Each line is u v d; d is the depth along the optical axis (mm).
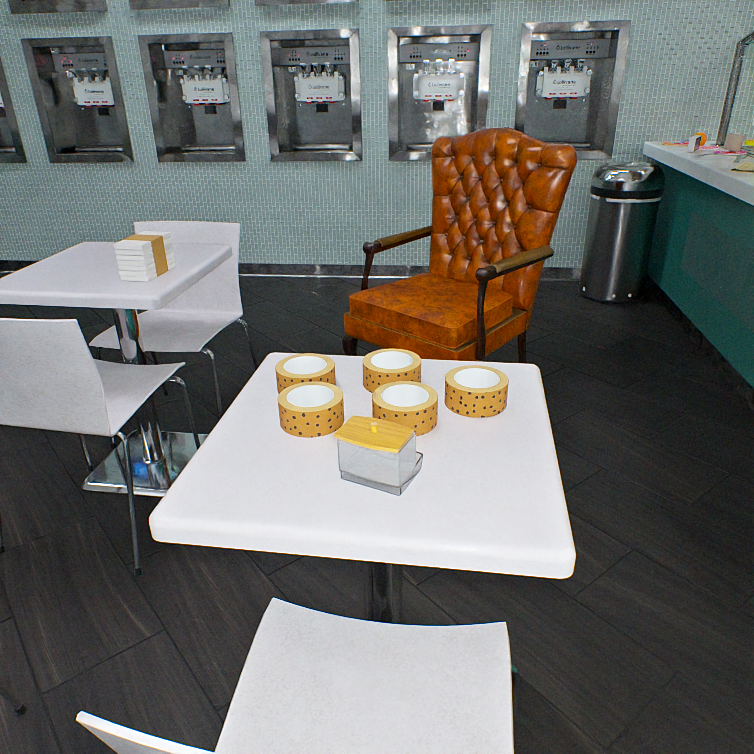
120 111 4075
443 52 3899
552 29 3589
